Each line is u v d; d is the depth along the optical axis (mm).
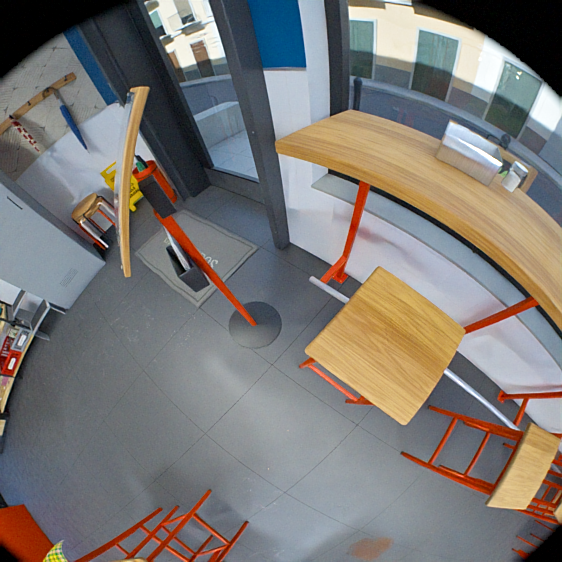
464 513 648
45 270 1195
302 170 819
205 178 1735
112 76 503
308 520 869
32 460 1105
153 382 1283
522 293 571
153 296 1497
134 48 372
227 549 598
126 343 1402
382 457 965
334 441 1045
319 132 364
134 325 1440
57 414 1272
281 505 931
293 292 1366
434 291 898
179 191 1709
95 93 726
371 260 1074
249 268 1462
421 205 291
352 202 802
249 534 858
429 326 480
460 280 716
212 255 1533
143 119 948
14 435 1223
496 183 274
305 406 1136
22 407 1337
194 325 1377
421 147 324
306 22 168
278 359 1243
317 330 1269
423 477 861
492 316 647
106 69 426
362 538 752
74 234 1471
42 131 652
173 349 1341
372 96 2918
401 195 304
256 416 1148
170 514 839
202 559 763
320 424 1090
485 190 268
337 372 479
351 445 1022
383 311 510
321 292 1343
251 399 1184
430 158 308
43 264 1153
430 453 913
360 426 1054
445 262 714
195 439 1133
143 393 1265
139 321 1445
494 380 959
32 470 1057
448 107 2629
